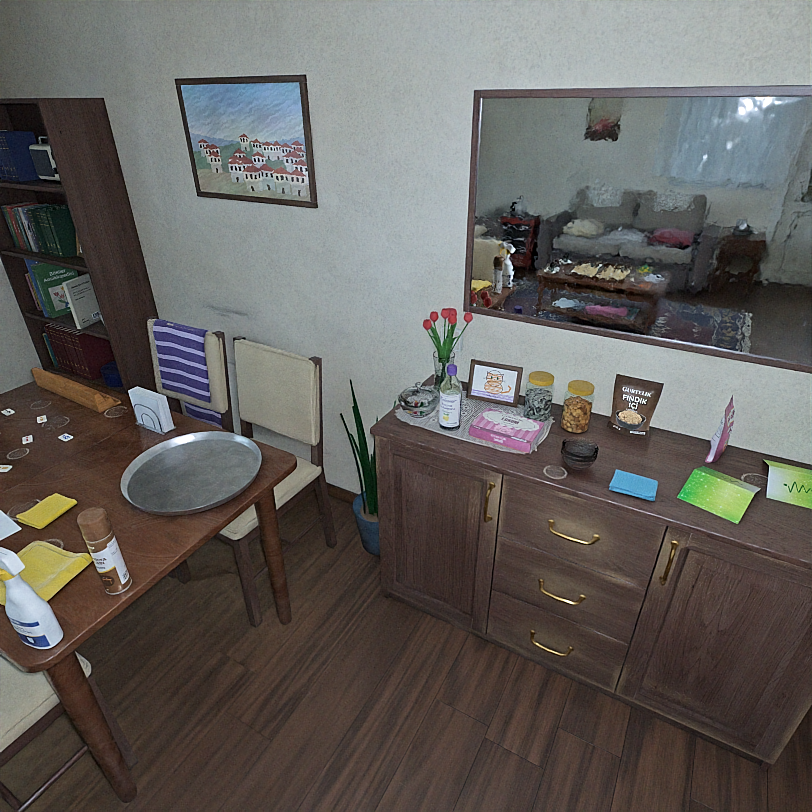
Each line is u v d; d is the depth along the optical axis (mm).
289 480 2046
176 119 2146
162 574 1304
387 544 1974
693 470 1527
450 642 1985
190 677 1873
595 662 1717
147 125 2237
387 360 2160
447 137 1652
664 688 1624
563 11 1369
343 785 1575
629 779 1584
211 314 2569
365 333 2154
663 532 1389
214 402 2308
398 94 1668
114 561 1200
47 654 1103
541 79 1459
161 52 2038
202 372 2263
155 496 1535
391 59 1631
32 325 2950
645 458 1579
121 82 2203
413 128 1692
